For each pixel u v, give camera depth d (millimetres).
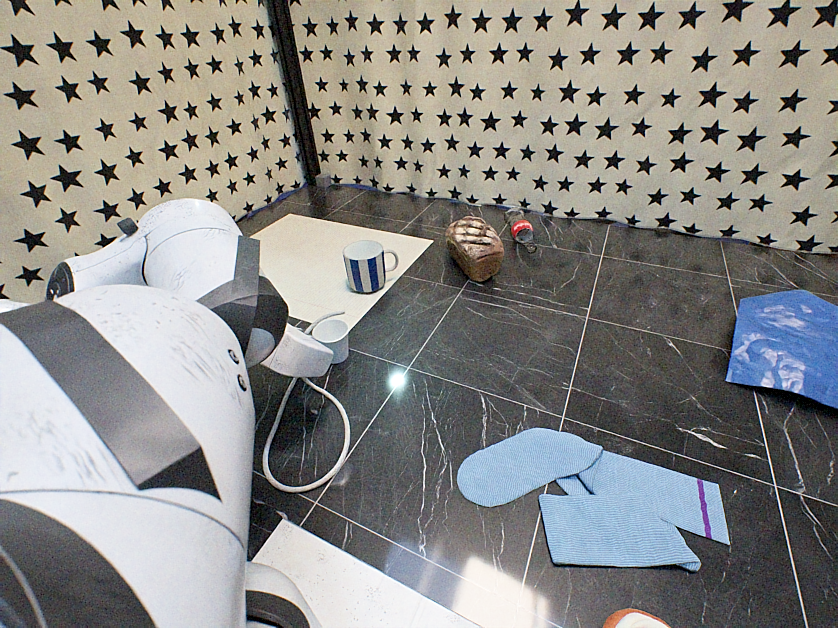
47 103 741
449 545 455
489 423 585
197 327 174
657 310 778
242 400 171
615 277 875
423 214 1178
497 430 574
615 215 1088
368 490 510
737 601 403
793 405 589
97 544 95
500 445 551
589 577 425
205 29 976
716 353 680
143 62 871
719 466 518
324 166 1386
